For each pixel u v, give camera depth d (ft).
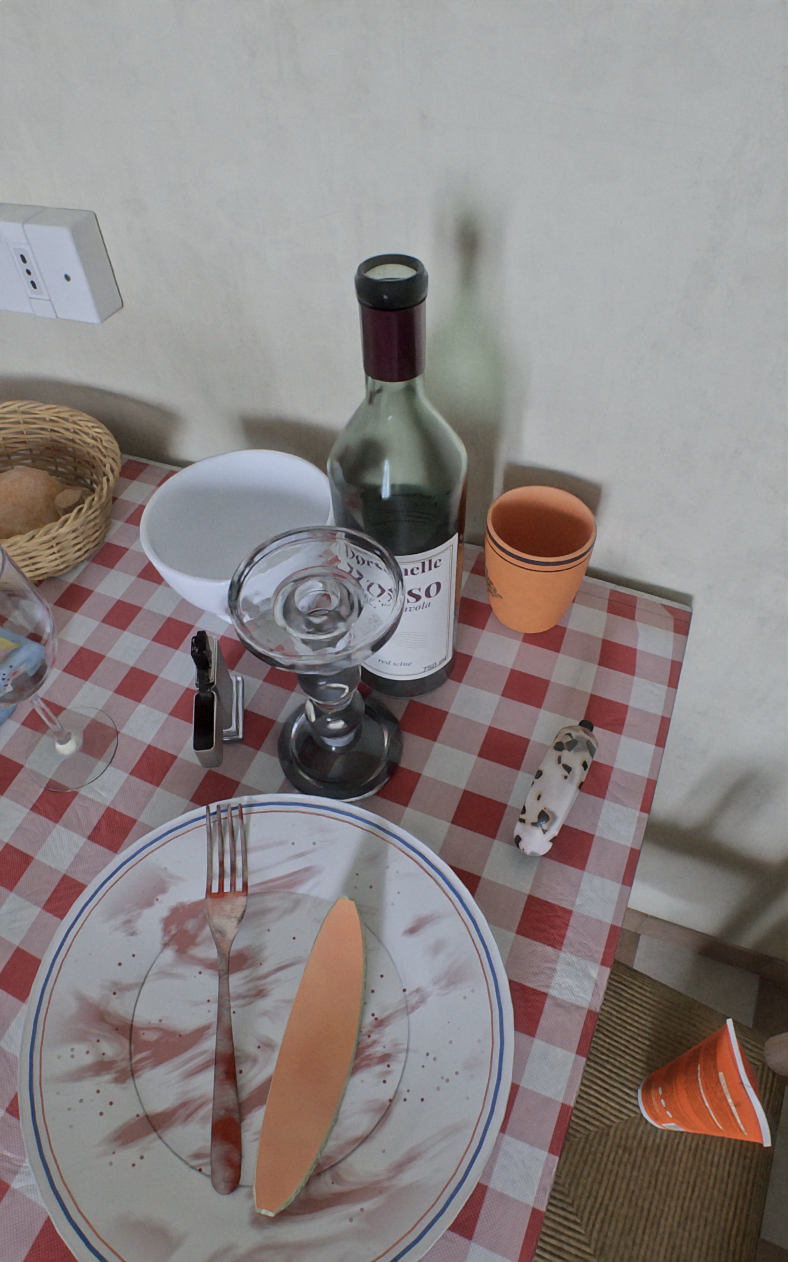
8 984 1.267
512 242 1.313
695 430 1.460
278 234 1.488
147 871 1.336
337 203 1.384
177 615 1.800
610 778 1.494
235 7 1.165
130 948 1.269
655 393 1.435
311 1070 1.139
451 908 1.277
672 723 2.239
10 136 1.534
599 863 1.384
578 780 1.332
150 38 1.257
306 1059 1.152
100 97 1.384
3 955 1.299
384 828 1.366
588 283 1.316
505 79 1.101
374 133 1.249
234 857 1.363
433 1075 1.129
